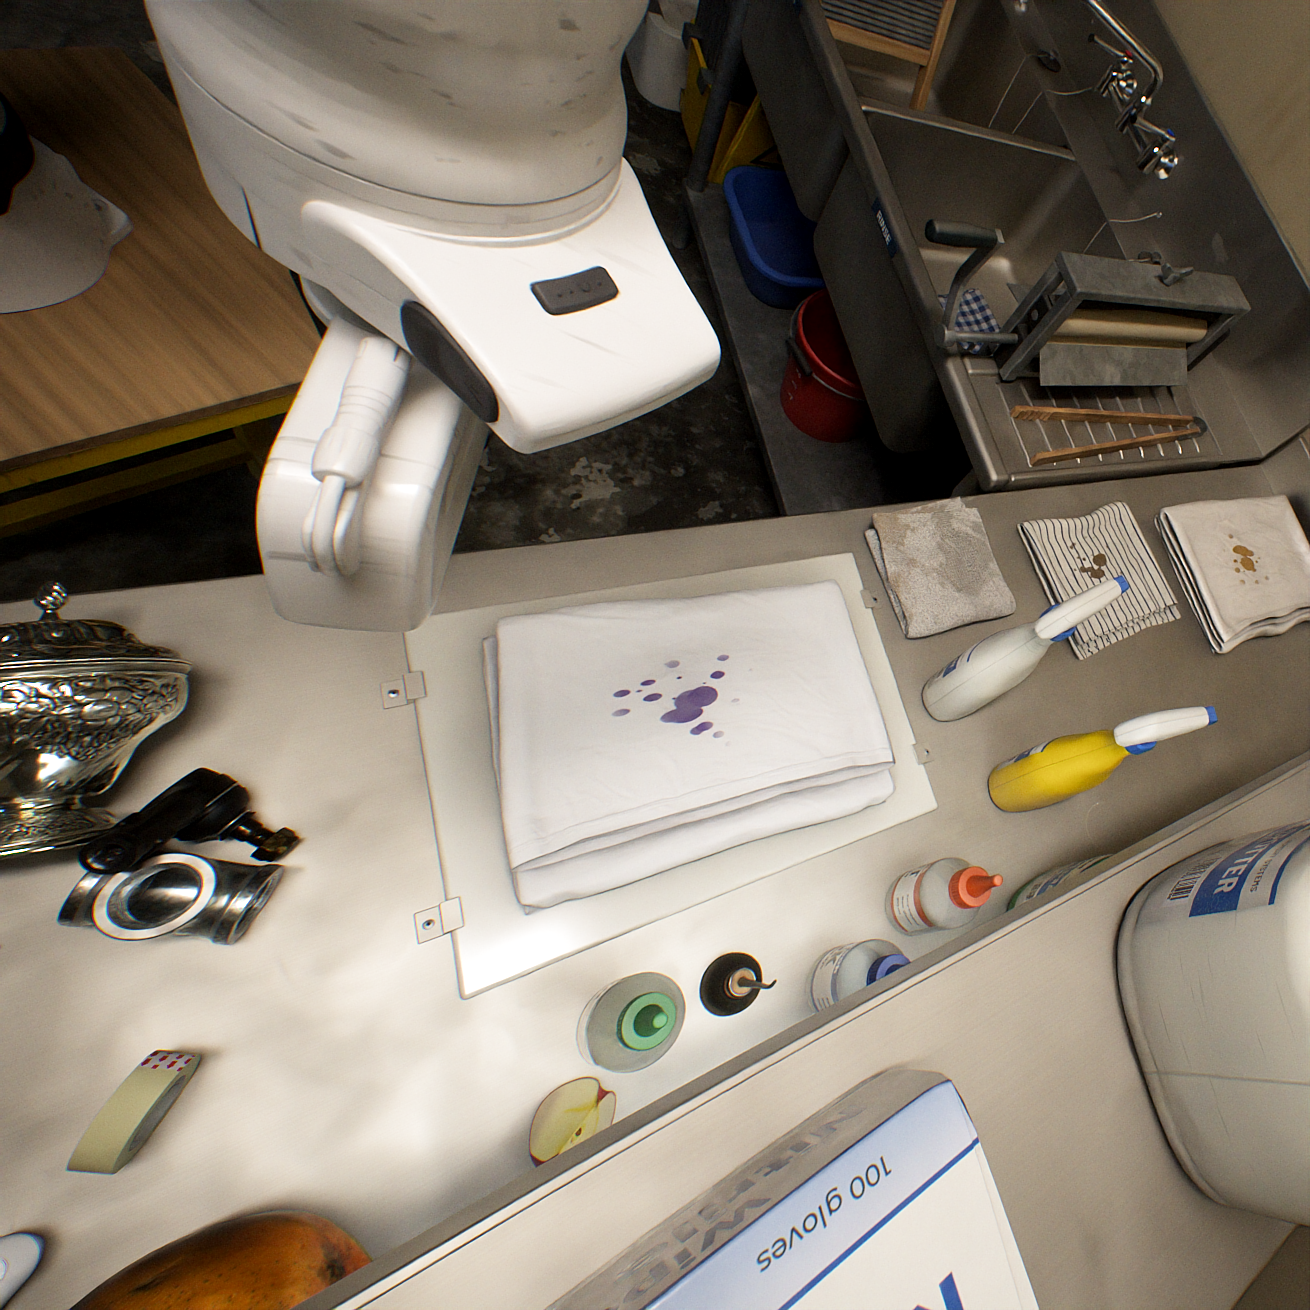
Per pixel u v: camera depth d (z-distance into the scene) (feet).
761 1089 0.968
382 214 0.617
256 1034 1.717
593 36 0.575
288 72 0.540
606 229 0.741
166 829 1.611
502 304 0.667
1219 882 1.187
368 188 0.598
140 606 1.900
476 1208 0.820
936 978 1.136
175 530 4.162
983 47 5.694
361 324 0.791
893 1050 1.065
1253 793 1.566
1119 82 5.102
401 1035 1.825
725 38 5.221
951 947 1.173
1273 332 4.638
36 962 1.612
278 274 2.522
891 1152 0.831
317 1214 1.562
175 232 2.426
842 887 2.479
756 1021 2.202
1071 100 5.440
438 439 0.760
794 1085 0.988
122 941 1.677
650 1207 0.871
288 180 0.596
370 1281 0.729
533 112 0.604
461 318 0.646
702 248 6.018
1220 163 4.758
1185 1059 1.150
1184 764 3.475
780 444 5.604
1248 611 4.028
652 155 6.926
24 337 2.143
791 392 5.528
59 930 1.643
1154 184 5.157
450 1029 1.870
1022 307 3.619
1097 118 5.457
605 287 0.725
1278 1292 1.178
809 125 4.601
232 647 1.951
